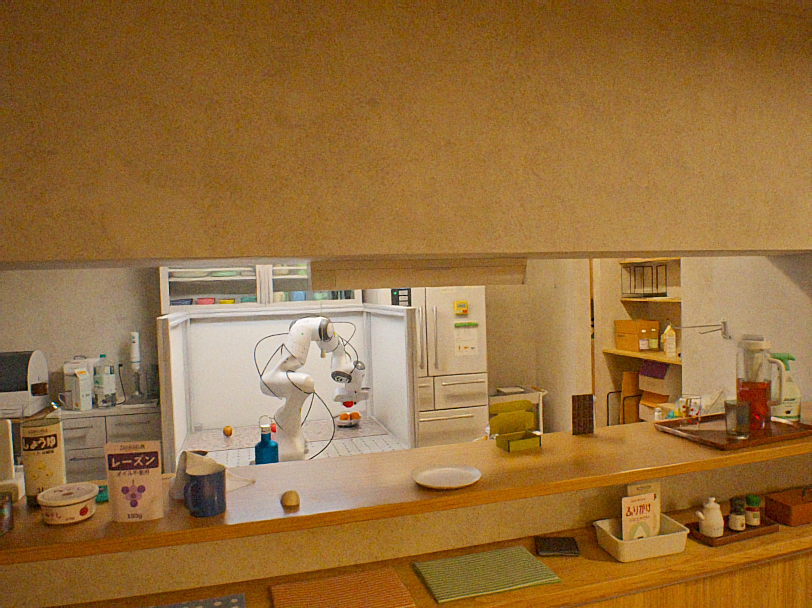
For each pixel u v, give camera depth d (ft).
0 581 4.052
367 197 4.725
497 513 5.111
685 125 5.560
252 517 3.814
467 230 4.968
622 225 5.388
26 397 10.212
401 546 4.876
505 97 5.035
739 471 5.848
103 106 4.172
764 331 7.917
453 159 4.918
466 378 11.509
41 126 4.062
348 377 9.881
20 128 4.025
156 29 4.255
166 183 4.306
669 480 5.608
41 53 4.047
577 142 5.238
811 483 6.135
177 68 4.304
